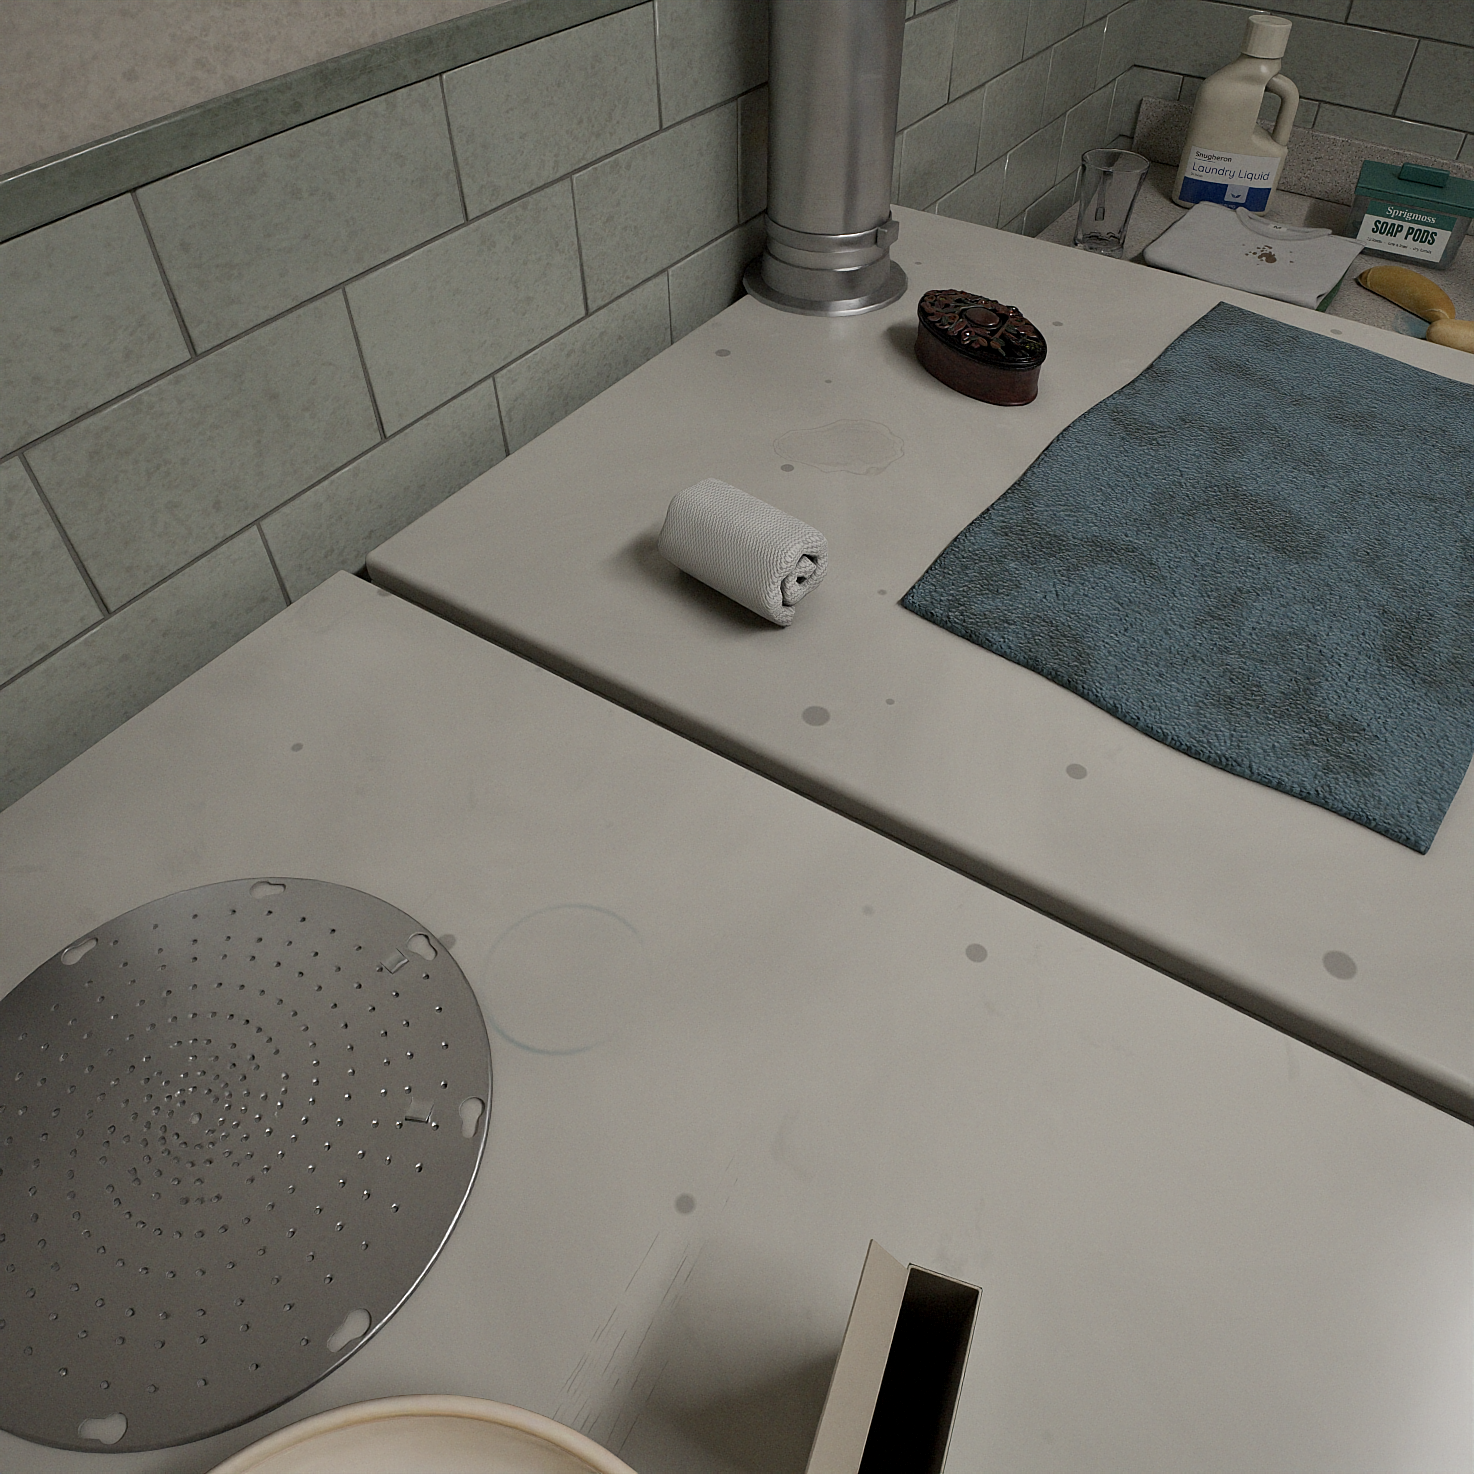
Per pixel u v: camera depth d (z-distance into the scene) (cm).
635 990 45.6
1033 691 57.6
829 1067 43.1
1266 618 61.0
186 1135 41.0
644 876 49.7
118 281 49.6
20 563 51.2
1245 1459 33.4
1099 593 62.6
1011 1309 36.8
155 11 46.1
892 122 80.9
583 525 68.2
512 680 58.6
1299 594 62.5
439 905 48.6
